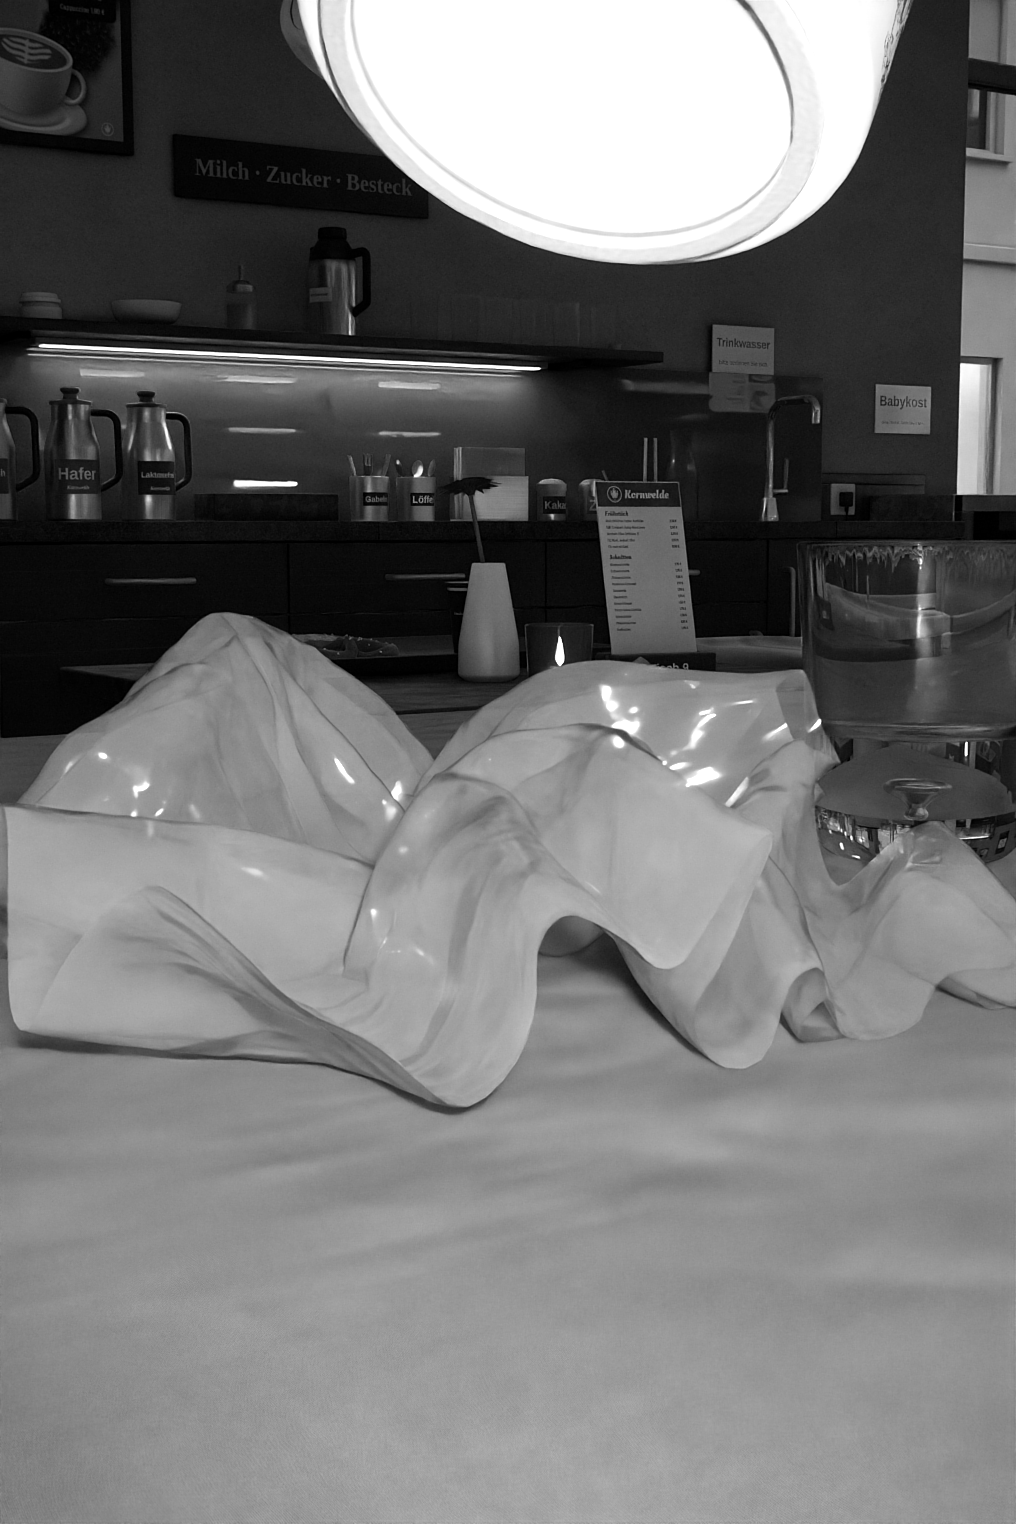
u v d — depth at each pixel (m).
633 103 0.242
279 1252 0.291
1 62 3.965
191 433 4.268
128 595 3.676
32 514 4.106
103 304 4.148
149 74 4.147
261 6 4.259
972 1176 0.325
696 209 0.255
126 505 4.052
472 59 0.243
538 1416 0.238
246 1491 0.219
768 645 2.629
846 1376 0.249
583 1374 0.249
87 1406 0.240
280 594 3.837
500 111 0.250
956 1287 0.278
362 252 4.256
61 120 4.040
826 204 5.114
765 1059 0.396
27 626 3.583
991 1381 0.247
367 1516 0.214
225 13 4.219
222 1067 0.391
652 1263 0.287
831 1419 0.237
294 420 4.390
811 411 4.775
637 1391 0.244
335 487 4.460
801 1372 0.250
